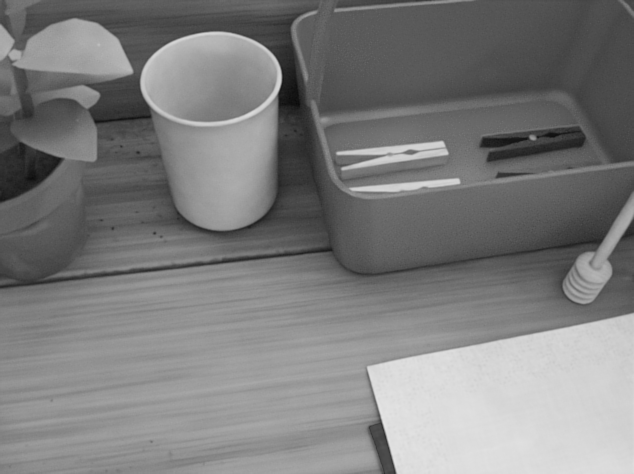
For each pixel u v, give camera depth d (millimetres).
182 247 393
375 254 361
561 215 365
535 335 365
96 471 314
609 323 371
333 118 456
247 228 404
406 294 381
